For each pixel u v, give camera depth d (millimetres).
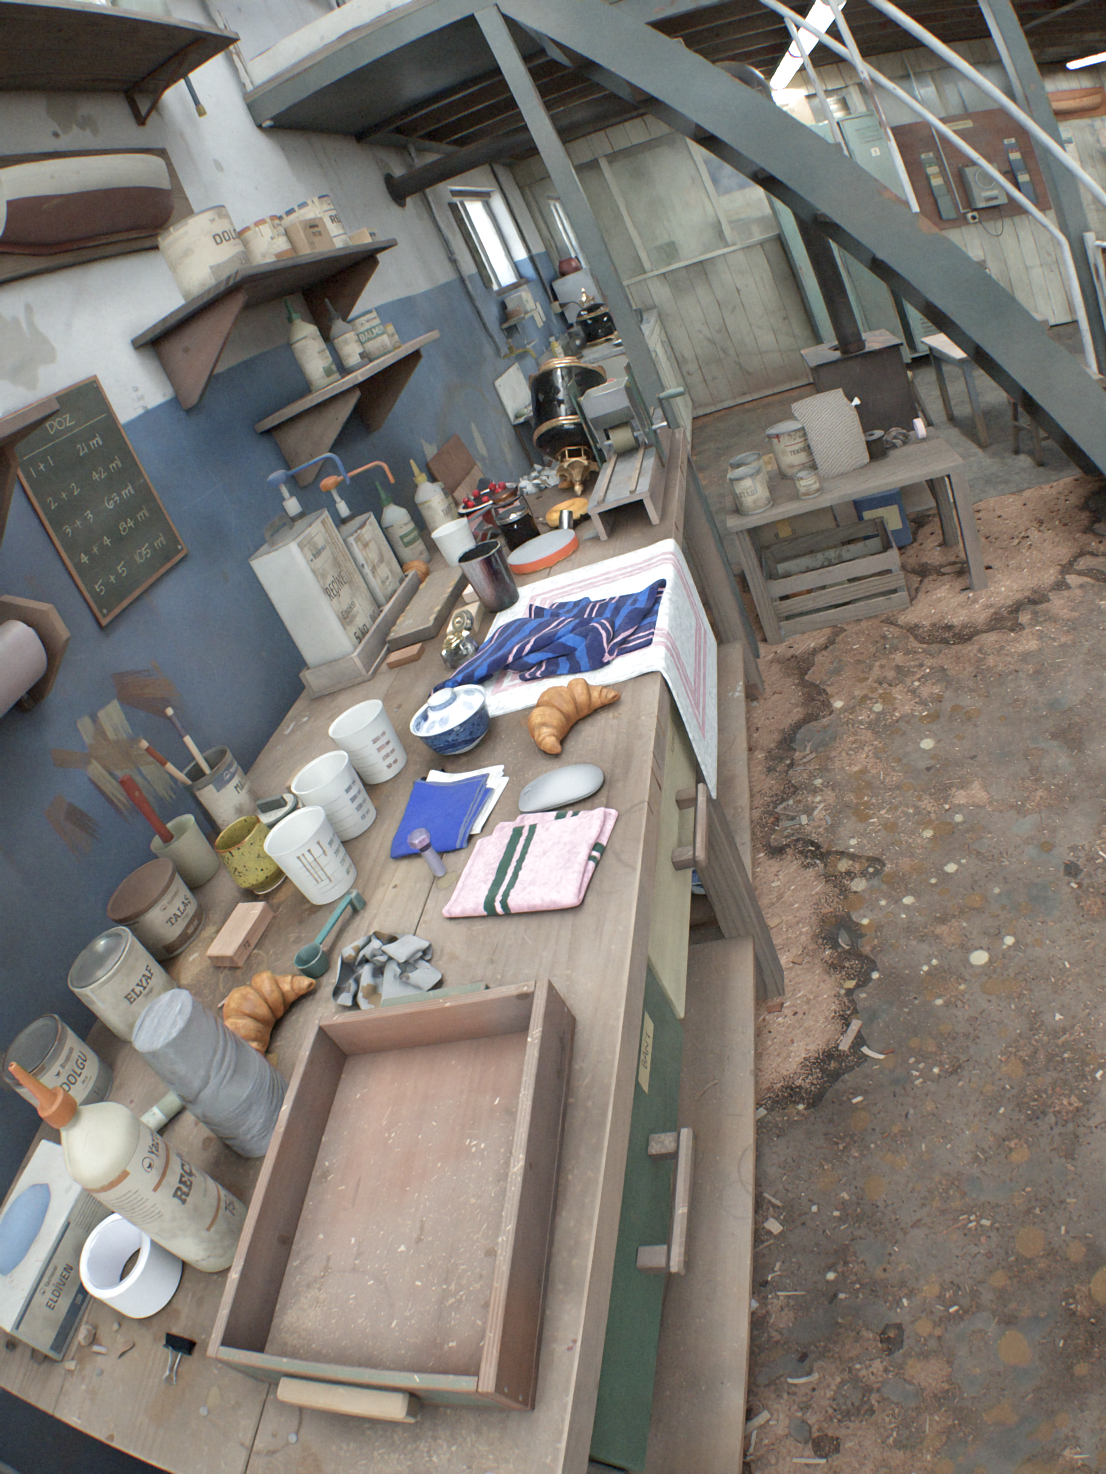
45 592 1140
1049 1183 1127
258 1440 453
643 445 1928
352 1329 523
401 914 963
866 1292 1113
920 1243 1147
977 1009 1476
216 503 1607
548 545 1759
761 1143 1435
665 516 1717
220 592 1572
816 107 6580
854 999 1622
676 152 7054
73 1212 628
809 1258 1206
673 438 2221
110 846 1172
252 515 1721
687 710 1262
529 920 874
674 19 2557
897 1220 1200
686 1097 1338
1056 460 3250
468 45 2037
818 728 2404
